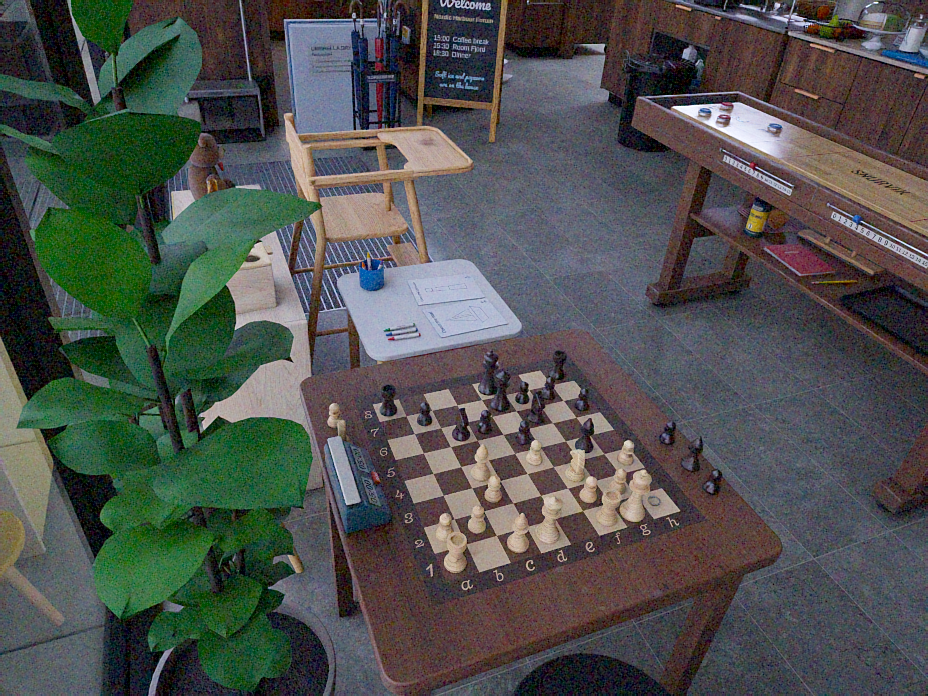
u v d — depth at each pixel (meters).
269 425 0.688
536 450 1.113
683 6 4.590
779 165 2.177
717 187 4.214
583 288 3.068
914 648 1.676
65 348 0.767
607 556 0.983
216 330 0.740
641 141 4.667
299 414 1.809
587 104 5.621
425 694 0.906
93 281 0.600
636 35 5.126
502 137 4.780
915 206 1.982
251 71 4.408
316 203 0.773
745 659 1.626
